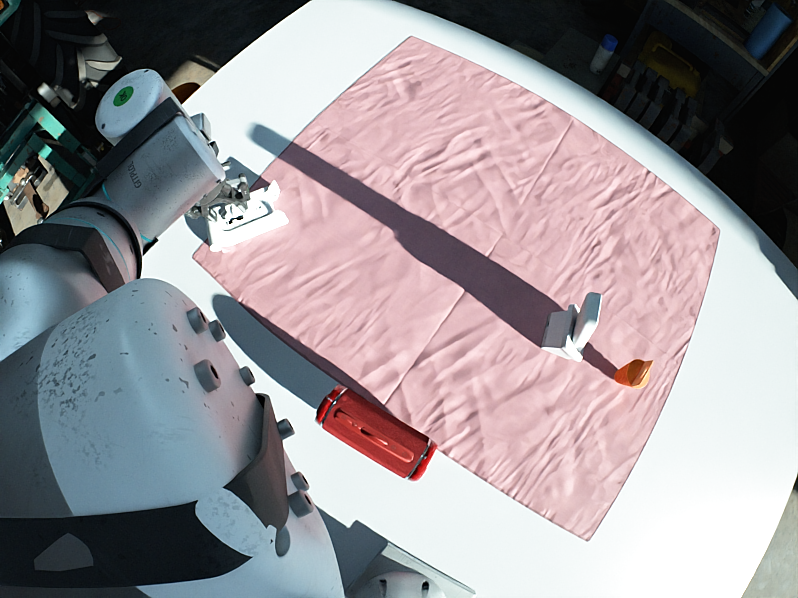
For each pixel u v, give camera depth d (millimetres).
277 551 72
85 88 1195
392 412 621
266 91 828
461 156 757
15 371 59
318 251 703
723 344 631
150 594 52
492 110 794
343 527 565
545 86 821
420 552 550
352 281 686
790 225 1046
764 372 605
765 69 955
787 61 1349
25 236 151
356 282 685
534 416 612
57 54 998
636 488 562
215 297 683
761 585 1061
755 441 562
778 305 649
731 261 685
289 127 791
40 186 1901
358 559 547
